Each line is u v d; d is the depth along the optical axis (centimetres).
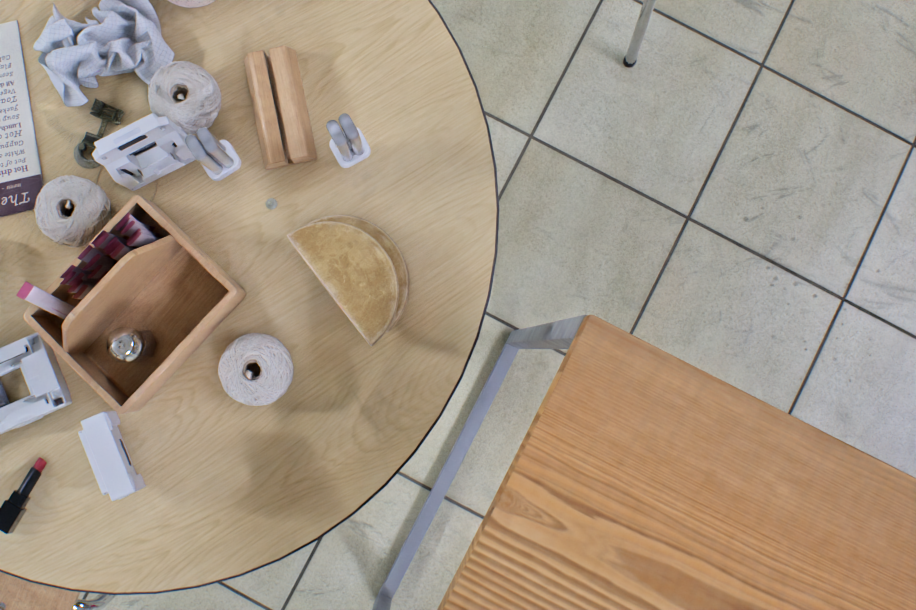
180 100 123.7
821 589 92.7
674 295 194.4
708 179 197.1
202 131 108.9
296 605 187.2
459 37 200.8
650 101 199.1
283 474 118.2
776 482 94.0
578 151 197.9
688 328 193.6
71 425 118.9
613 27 201.0
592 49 200.4
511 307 194.1
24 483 116.6
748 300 194.2
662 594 92.7
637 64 200.0
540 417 94.8
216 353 119.9
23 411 116.0
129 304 119.9
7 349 116.9
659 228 196.0
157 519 117.5
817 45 200.5
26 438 118.7
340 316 120.5
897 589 92.6
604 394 95.0
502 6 201.5
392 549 188.5
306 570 188.0
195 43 124.6
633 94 199.3
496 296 194.4
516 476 94.1
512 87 199.5
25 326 120.3
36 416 116.0
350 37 124.7
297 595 187.4
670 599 92.6
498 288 194.6
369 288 115.3
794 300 194.2
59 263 121.3
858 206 196.4
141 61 122.0
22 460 118.3
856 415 191.4
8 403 118.0
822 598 92.6
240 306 120.6
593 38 200.7
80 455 118.4
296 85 121.4
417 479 190.1
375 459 118.4
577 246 195.6
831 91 199.3
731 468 94.1
